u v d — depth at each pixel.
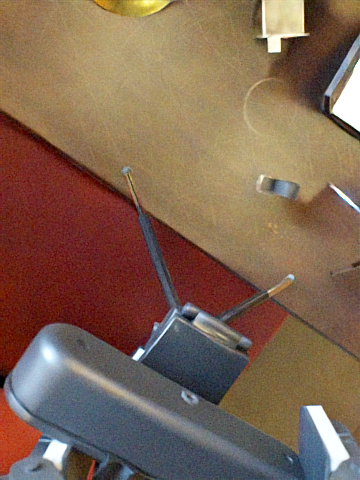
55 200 0.785
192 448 0.148
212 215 0.553
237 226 0.565
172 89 0.499
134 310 0.879
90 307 0.857
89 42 0.465
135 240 0.839
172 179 0.529
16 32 0.446
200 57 0.495
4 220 0.774
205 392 0.181
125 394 0.144
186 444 0.147
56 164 0.767
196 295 0.902
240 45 0.501
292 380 1.619
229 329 0.179
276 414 1.650
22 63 0.456
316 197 0.579
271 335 0.984
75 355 0.144
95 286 0.847
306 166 0.563
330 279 0.621
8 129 0.733
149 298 0.879
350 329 0.656
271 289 0.268
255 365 1.560
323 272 0.615
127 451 0.147
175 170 0.526
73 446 0.145
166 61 0.488
